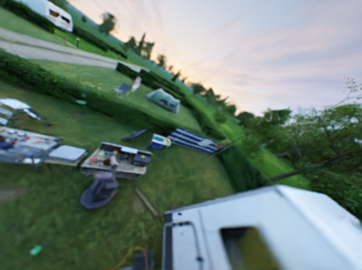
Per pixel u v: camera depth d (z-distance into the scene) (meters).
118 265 1.448
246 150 8.558
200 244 1.213
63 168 1.920
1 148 1.328
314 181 4.402
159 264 1.655
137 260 1.518
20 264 1.135
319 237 0.675
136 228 1.855
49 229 1.394
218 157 6.170
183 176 3.510
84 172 1.916
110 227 1.702
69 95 3.193
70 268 1.260
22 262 1.147
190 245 1.289
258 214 0.958
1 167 1.610
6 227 1.258
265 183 3.757
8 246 1.177
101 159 1.816
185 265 1.214
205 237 1.210
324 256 0.632
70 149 1.833
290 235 0.765
